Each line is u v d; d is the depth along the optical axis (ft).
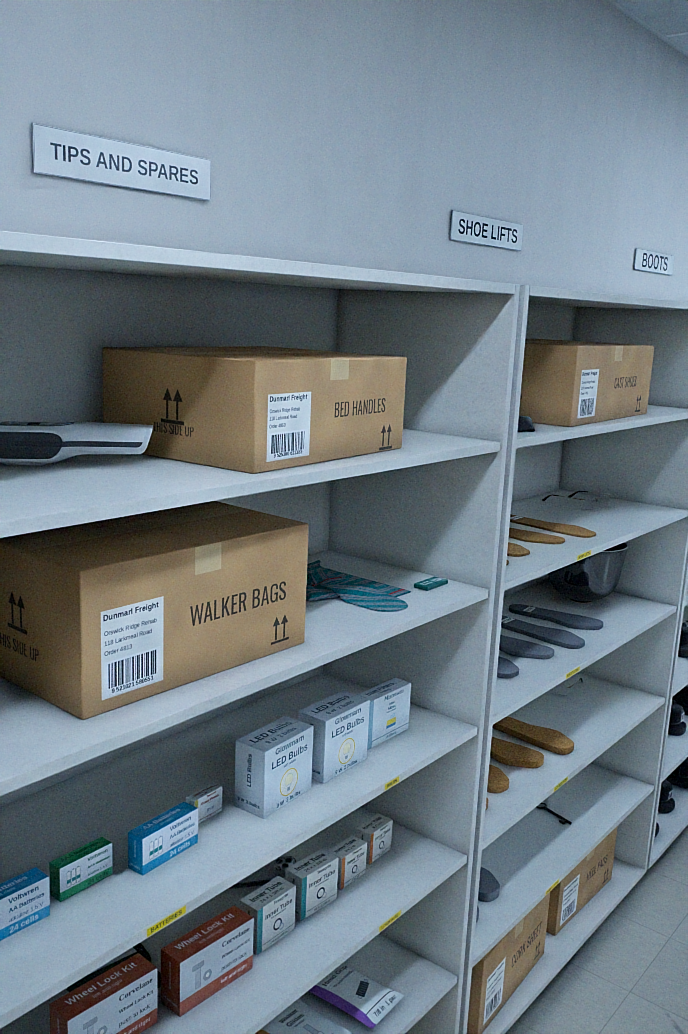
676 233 11.273
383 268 6.929
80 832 4.841
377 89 6.534
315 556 6.710
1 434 4.228
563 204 8.932
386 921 5.783
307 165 6.117
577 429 6.758
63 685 3.984
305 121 6.034
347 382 4.848
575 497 9.406
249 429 4.321
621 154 9.731
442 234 7.448
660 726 9.508
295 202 6.088
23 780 3.484
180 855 4.679
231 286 5.730
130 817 5.003
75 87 4.718
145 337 5.285
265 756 4.968
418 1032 7.043
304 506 6.631
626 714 8.980
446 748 6.012
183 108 5.262
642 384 7.943
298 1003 6.292
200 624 4.348
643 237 10.530
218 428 4.433
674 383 8.932
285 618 4.801
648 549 9.325
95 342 5.030
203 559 4.291
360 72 6.366
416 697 6.603
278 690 6.753
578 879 8.915
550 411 6.939
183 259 3.641
